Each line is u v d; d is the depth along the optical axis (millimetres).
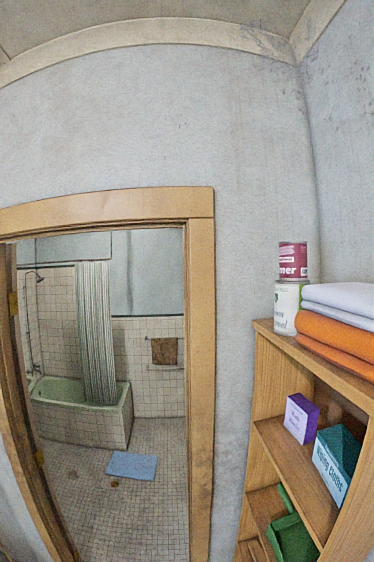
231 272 789
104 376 2538
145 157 748
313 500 391
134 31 683
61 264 3131
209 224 757
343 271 671
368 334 286
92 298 2491
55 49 653
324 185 748
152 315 3261
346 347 333
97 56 708
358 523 240
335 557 243
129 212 735
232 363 804
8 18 389
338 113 590
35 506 749
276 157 785
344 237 657
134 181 749
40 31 542
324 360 395
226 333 797
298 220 802
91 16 575
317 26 535
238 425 818
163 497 1910
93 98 719
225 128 765
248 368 810
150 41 714
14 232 702
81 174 732
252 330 804
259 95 769
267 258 797
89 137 727
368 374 272
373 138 451
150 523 1593
